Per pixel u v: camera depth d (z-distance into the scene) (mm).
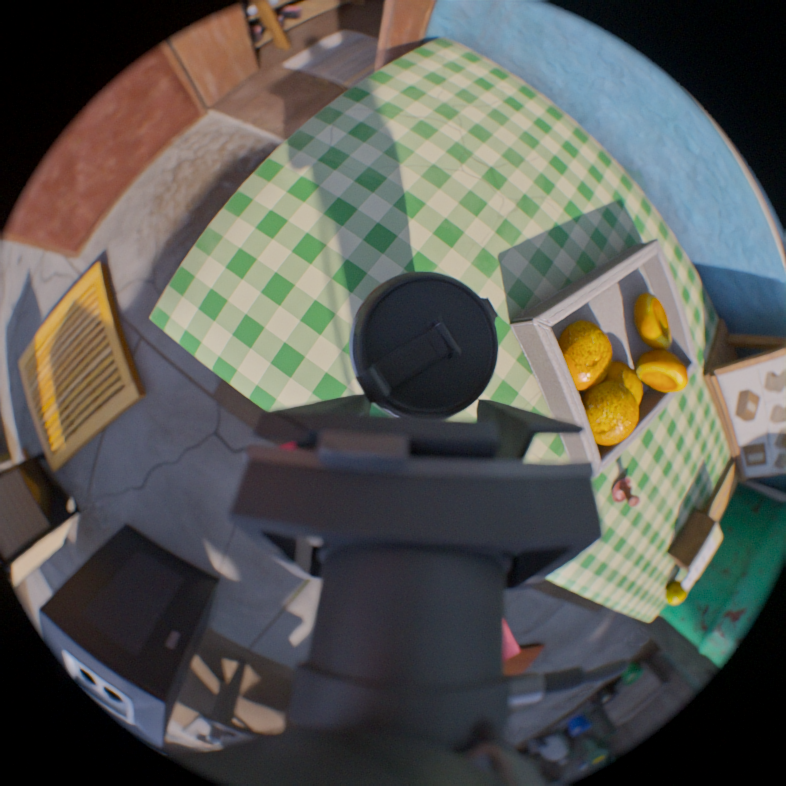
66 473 936
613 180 317
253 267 286
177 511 1039
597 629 1479
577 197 315
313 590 1153
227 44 522
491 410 147
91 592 581
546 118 293
